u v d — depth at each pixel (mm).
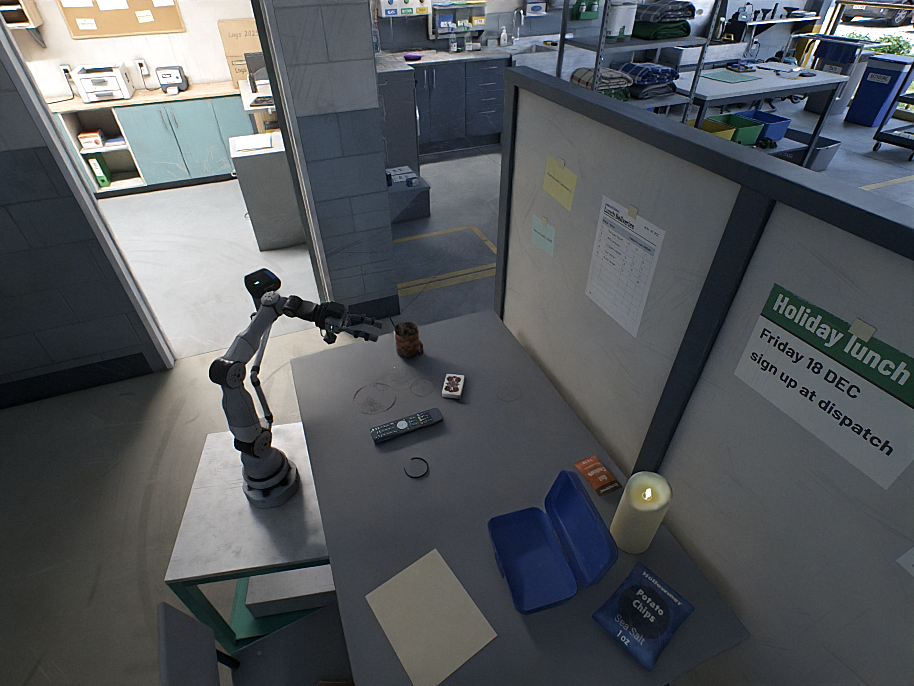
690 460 1084
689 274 953
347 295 2798
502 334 1678
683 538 1178
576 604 991
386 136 3596
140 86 4447
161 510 1992
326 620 1237
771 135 4394
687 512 1139
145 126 4267
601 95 1117
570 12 5443
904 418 658
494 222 3985
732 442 956
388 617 978
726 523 1027
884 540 725
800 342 771
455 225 3956
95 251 2176
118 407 2447
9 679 1538
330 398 1456
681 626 956
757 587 989
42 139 1872
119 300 2345
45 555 1852
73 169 2007
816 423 779
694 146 847
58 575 1792
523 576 1033
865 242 650
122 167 4760
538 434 1335
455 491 1201
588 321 1335
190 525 1285
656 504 970
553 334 1545
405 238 3796
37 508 2010
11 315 2209
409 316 2999
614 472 1235
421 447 1308
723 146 829
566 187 1273
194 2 4235
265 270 1355
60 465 2176
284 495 1315
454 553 1079
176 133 4382
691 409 1041
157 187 4639
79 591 1745
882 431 688
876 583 753
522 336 1774
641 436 1236
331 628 1222
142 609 1693
